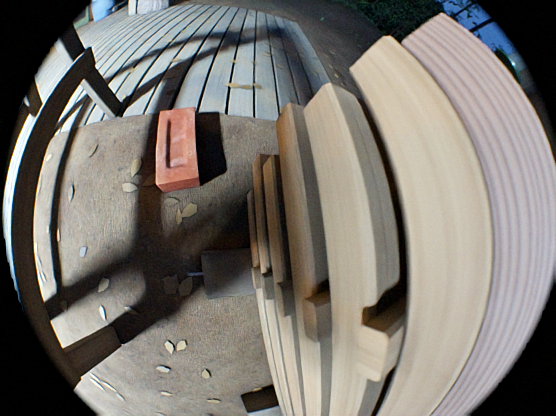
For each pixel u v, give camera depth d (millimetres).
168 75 375
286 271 167
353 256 80
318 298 102
